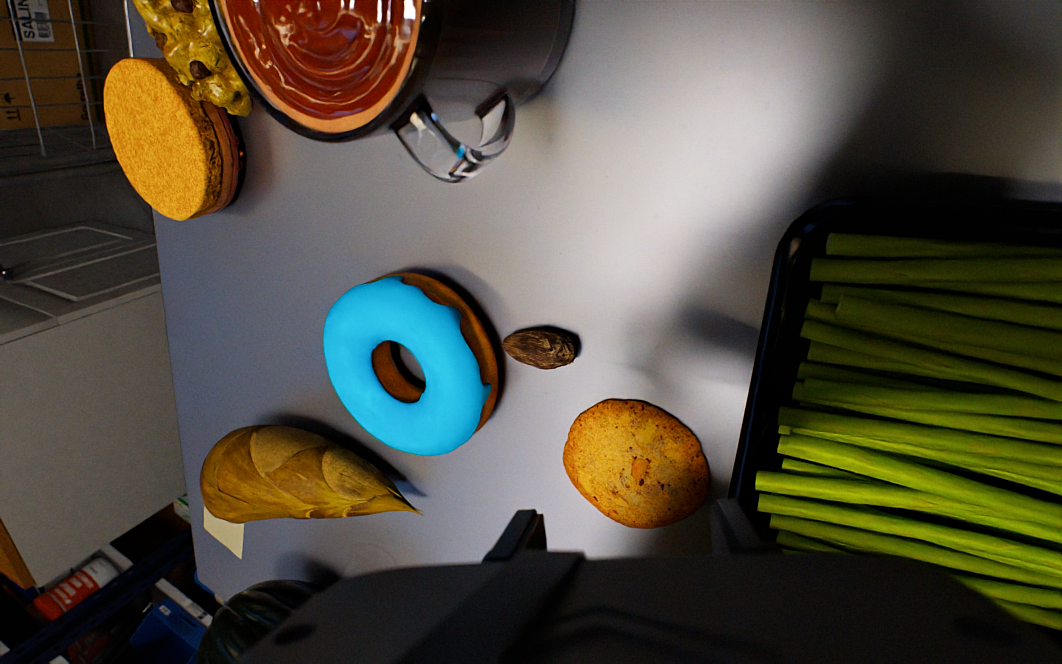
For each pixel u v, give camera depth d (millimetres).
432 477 353
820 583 76
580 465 285
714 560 87
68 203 2060
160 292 1529
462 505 350
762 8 182
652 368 253
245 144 311
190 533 1970
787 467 230
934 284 179
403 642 72
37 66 1263
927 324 174
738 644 64
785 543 235
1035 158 167
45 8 1229
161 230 378
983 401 182
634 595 77
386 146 269
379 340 284
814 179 195
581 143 227
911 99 174
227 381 416
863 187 189
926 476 198
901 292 181
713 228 217
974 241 173
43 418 1353
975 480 210
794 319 216
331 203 300
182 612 1772
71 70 1321
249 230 338
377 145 271
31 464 1354
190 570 1999
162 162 310
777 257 196
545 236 251
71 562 1491
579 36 210
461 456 333
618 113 215
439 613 79
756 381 217
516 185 247
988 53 162
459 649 61
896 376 202
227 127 301
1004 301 171
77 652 1834
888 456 205
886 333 191
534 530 153
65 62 1304
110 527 1561
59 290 1465
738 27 187
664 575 83
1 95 1234
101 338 1425
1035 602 200
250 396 410
